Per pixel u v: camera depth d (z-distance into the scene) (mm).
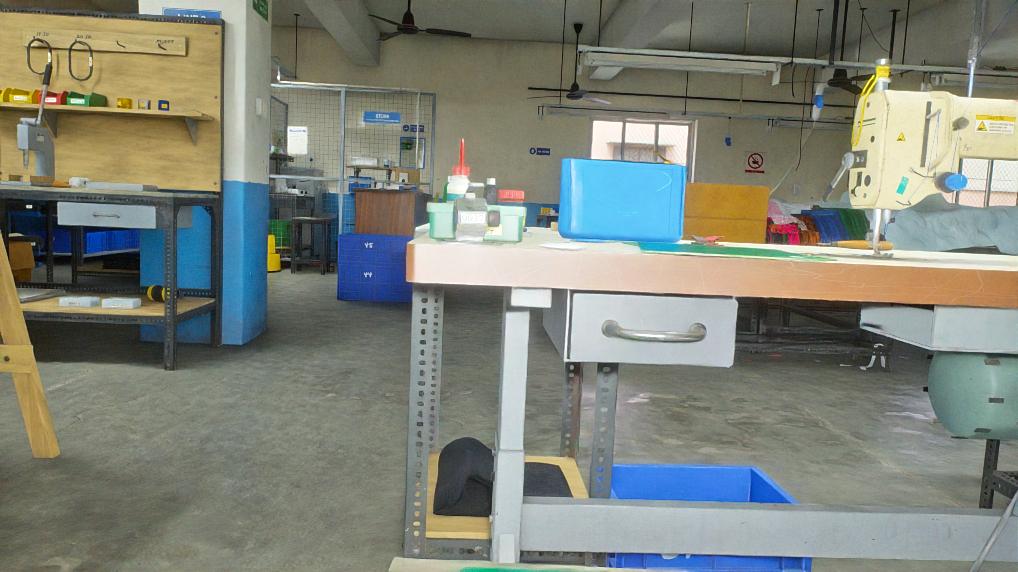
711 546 1244
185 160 3918
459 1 8348
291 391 3164
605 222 1154
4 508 1885
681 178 1180
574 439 1865
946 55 7854
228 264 4060
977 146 968
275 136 10116
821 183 10559
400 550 1760
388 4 8617
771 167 10499
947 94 924
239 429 2615
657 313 821
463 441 1706
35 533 1758
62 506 1914
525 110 10247
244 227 4056
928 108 950
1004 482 2063
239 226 4043
